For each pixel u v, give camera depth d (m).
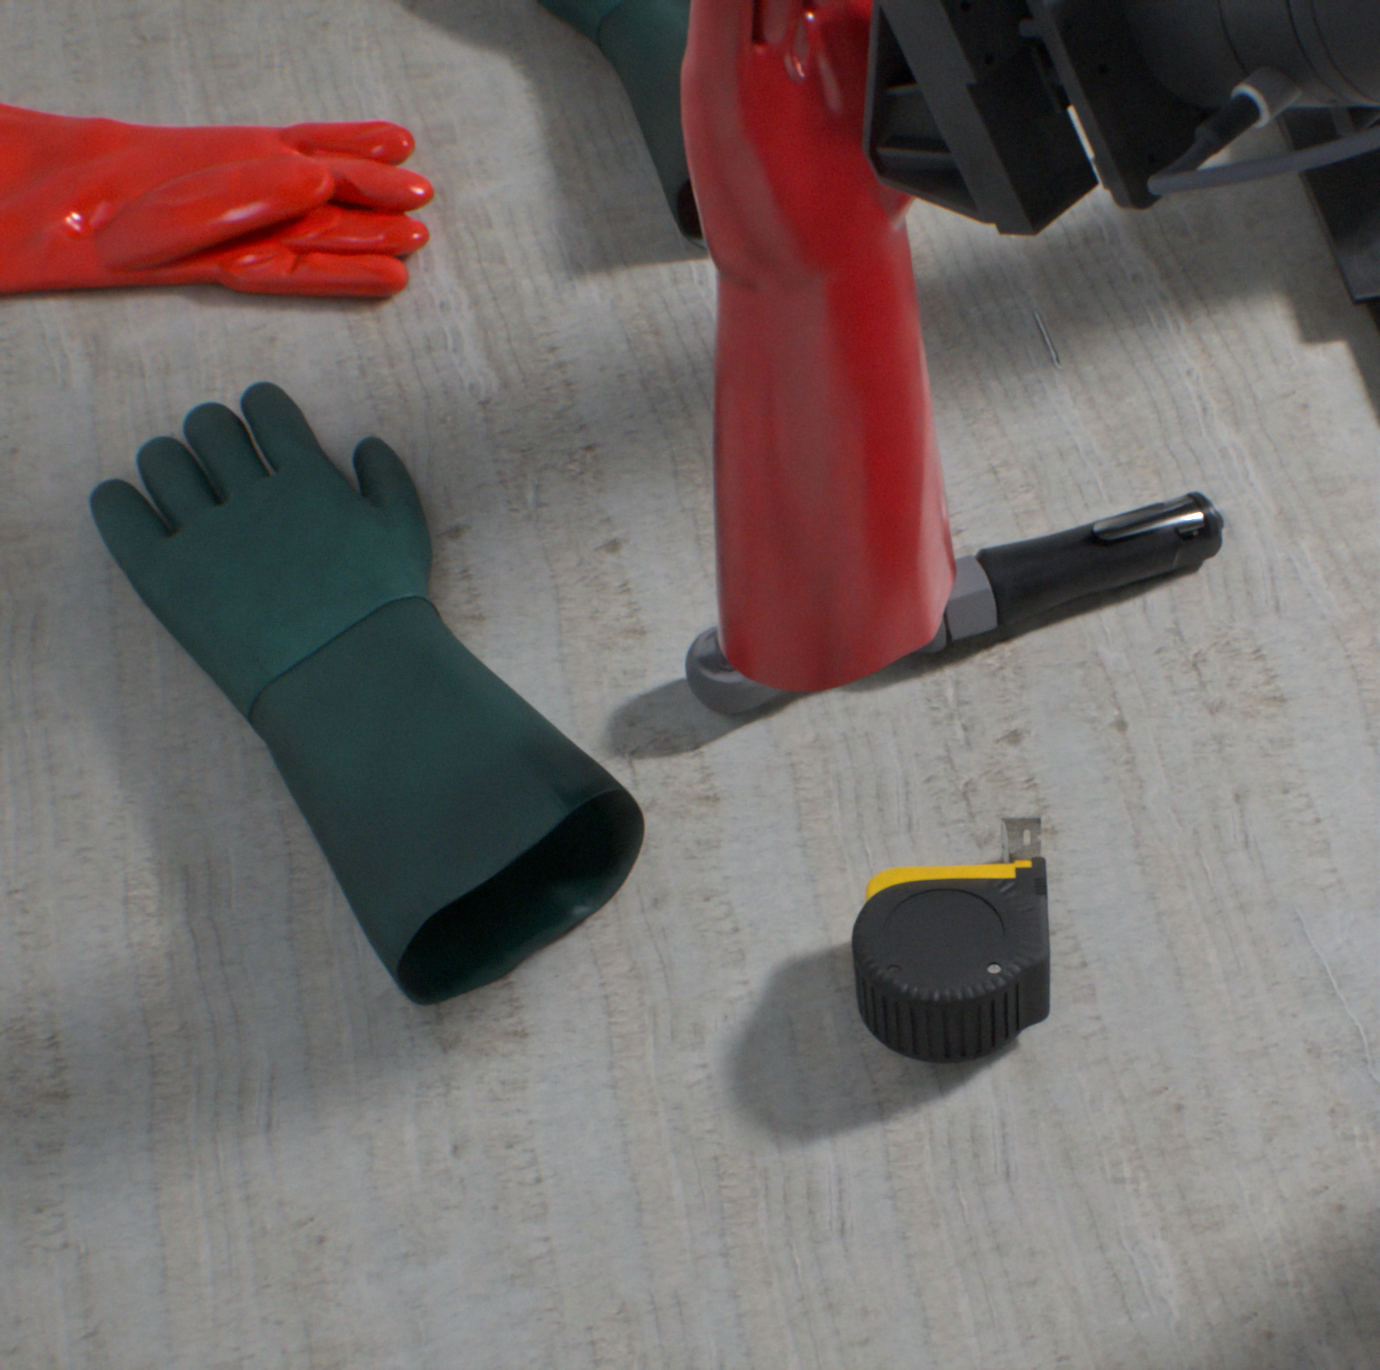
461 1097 1.002
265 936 1.038
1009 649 1.112
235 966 1.031
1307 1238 0.974
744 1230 0.975
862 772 1.079
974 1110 1.001
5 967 1.030
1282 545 1.141
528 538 1.141
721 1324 0.956
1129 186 0.599
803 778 1.078
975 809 1.070
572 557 1.135
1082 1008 1.023
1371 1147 0.994
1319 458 1.166
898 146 0.659
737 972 1.031
